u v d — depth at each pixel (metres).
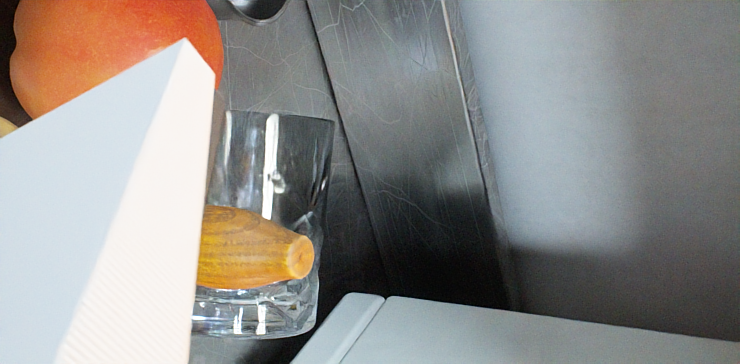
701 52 0.466
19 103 0.376
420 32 0.507
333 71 0.551
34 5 0.342
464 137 0.529
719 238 0.516
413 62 0.519
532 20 0.501
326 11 0.530
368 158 0.574
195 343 0.468
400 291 0.624
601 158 0.525
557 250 0.575
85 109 0.051
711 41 0.460
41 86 0.338
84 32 0.333
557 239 0.570
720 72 0.466
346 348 0.509
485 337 0.485
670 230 0.528
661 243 0.535
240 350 0.498
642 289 0.559
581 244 0.563
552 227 0.567
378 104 0.548
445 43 0.502
